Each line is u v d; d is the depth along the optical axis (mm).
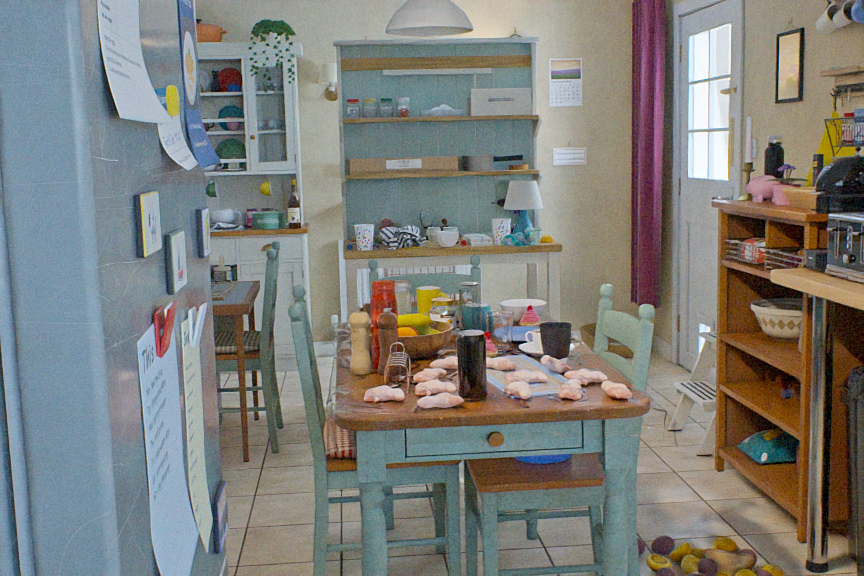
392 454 2194
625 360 2783
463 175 4876
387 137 5006
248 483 3995
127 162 686
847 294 2630
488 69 4965
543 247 4553
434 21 3252
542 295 6510
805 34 4137
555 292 4607
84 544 610
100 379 600
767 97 4528
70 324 592
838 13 3669
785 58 4315
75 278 588
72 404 598
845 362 3193
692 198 5565
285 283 5931
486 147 5058
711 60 5243
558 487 2584
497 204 5028
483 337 2218
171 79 880
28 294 587
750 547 3239
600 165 6430
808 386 3186
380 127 4997
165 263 816
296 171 5978
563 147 6392
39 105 573
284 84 5903
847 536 3307
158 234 756
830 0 3777
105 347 604
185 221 927
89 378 597
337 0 6143
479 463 2742
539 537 3372
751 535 3337
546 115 6355
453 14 3291
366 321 2500
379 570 2210
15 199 579
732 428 3977
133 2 724
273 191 6235
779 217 3279
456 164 4880
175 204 875
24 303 588
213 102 6130
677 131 5718
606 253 6511
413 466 2792
